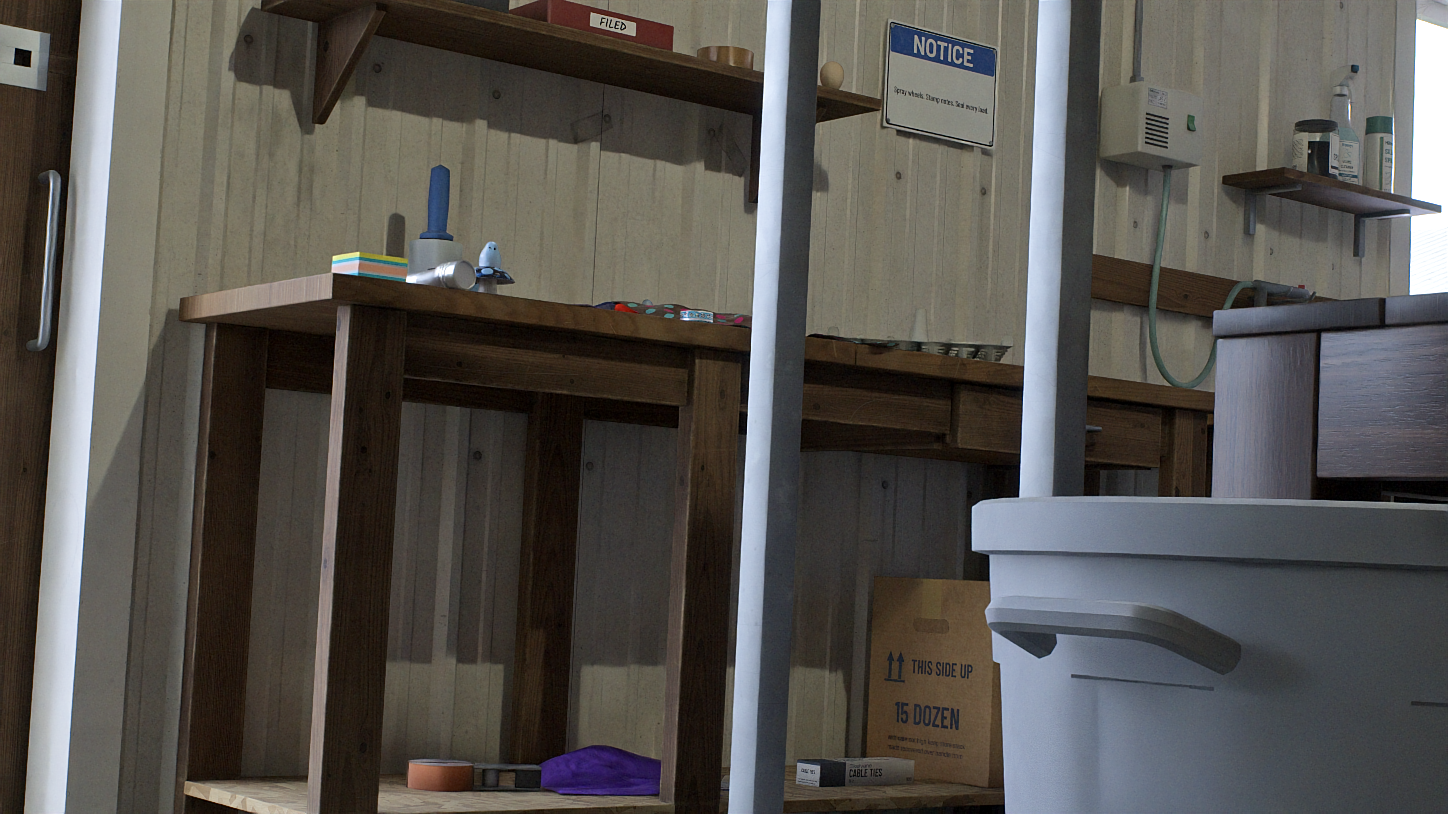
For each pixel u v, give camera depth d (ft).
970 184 14.046
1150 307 14.759
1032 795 3.737
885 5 13.679
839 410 11.308
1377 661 3.242
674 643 10.610
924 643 12.613
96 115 10.645
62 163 10.935
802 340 6.131
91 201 10.601
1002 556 3.884
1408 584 3.226
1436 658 3.214
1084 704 3.593
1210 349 15.546
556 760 11.154
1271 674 3.317
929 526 13.803
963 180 14.064
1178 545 3.384
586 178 12.197
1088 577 3.575
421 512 11.554
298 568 11.103
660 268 12.565
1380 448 5.219
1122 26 15.067
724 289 12.835
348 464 9.477
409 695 11.480
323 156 11.250
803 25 6.163
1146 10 15.226
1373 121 16.210
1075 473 5.230
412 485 11.511
